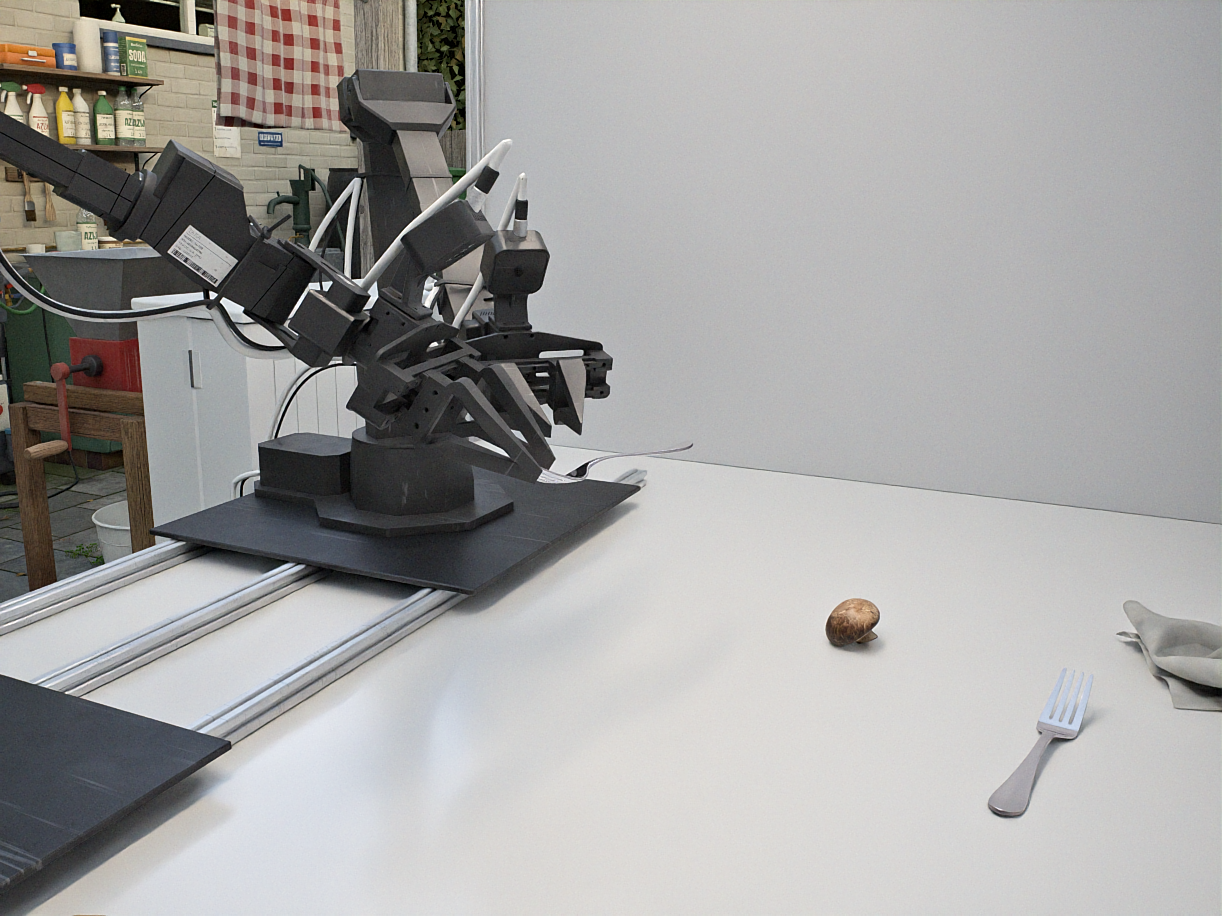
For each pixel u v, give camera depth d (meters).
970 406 1.342
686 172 1.425
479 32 1.486
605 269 1.500
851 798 0.676
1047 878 0.595
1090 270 1.255
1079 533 1.214
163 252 0.651
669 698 0.807
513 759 0.717
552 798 0.671
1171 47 1.173
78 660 0.801
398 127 1.054
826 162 1.351
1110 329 1.259
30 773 0.633
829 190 1.356
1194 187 1.193
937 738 0.752
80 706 0.718
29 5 4.718
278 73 2.295
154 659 0.852
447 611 0.965
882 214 1.337
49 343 4.685
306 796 0.667
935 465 1.375
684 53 1.393
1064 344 1.283
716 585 1.039
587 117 1.464
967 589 1.037
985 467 1.350
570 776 0.697
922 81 1.286
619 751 0.730
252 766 0.700
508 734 0.750
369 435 1.149
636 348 1.506
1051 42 1.221
